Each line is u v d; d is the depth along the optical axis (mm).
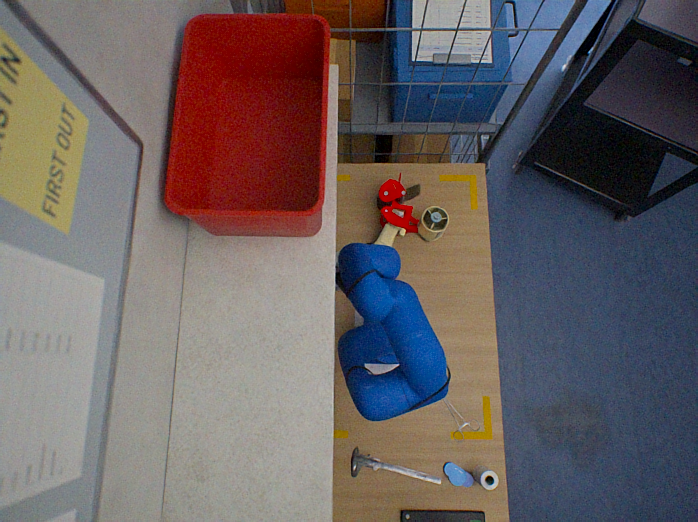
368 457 1228
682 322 2162
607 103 1689
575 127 2191
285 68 861
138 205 635
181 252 795
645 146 2165
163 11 714
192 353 771
